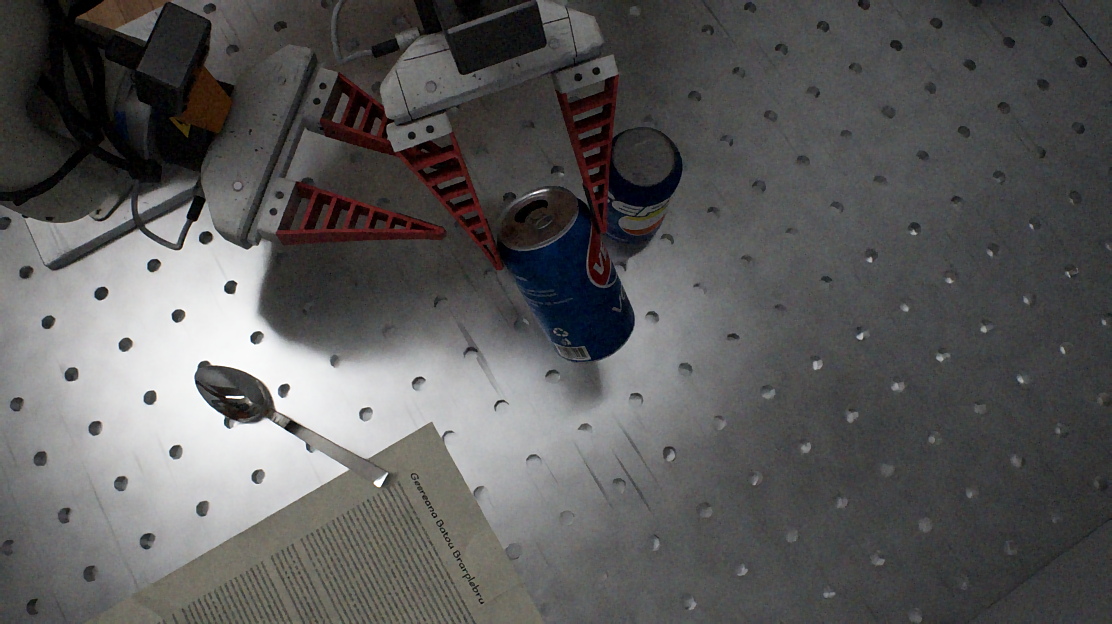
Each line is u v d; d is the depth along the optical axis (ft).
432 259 2.252
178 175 2.254
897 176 2.343
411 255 2.295
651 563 2.059
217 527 2.060
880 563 2.082
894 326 2.229
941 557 2.075
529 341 2.199
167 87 1.248
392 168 2.319
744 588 2.047
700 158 2.345
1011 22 2.483
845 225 2.301
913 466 2.133
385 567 2.043
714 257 2.269
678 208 2.304
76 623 1.994
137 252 2.242
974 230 2.305
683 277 2.253
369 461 2.109
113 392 2.142
